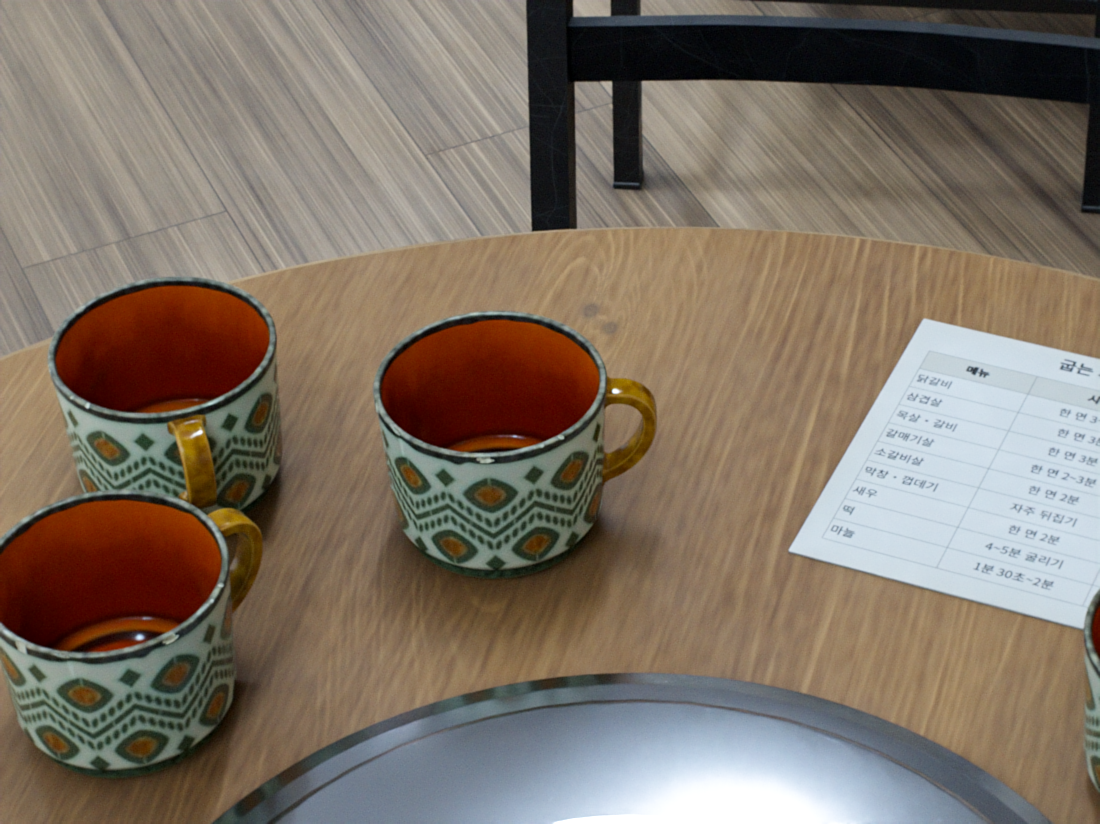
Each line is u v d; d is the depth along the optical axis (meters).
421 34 2.783
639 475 1.163
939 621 1.093
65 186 2.621
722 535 1.134
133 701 1.022
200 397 1.194
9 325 2.472
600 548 1.132
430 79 2.724
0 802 1.046
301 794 1.031
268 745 1.061
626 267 1.266
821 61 1.671
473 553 1.108
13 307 2.490
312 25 2.804
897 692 1.066
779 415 1.187
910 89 2.676
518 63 2.738
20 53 2.790
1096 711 0.992
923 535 1.128
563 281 1.261
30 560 1.067
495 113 2.677
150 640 1.009
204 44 2.787
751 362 1.213
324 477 1.171
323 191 2.597
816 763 1.025
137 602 1.095
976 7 2.449
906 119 2.640
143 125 2.689
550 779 1.024
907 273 1.254
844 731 1.042
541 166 1.713
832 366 1.209
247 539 1.071
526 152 2.628
